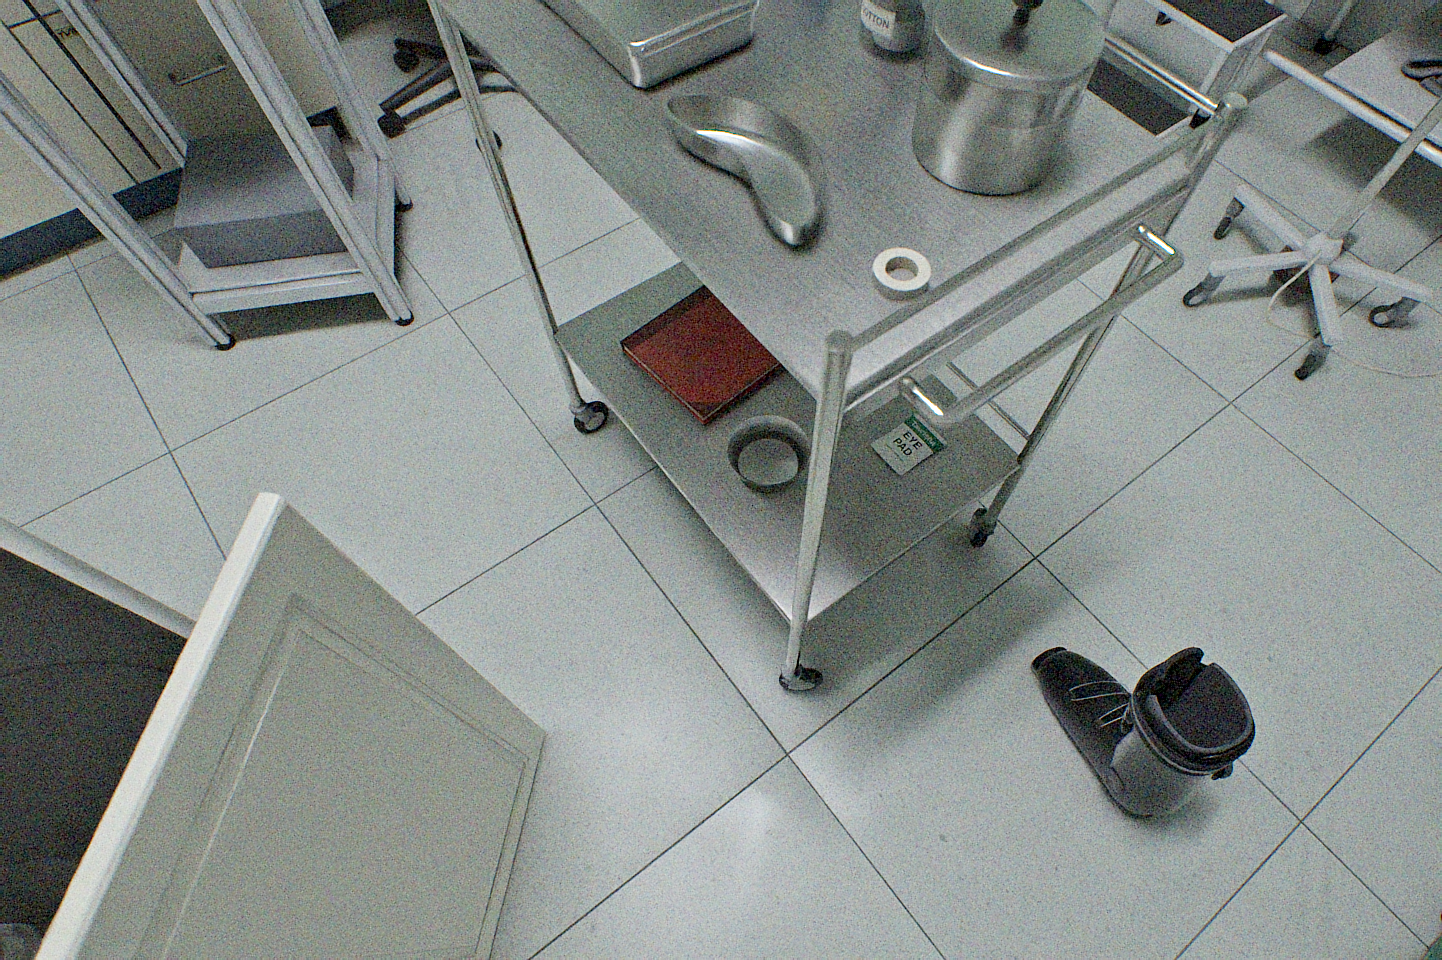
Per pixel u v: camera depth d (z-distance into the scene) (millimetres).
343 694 676
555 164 1894
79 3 1328
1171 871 1216
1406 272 1810
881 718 1311
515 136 1936
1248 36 1676
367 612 699
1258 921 1187
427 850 881
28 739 1022
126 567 1394
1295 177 1947
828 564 1105
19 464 1482
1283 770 1290
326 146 1535
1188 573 1447
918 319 632
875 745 1290
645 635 1364
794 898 1184
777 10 816
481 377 1603
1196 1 1719
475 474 1500
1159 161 649
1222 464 1558
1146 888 1204
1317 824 1253
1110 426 1592
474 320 1670
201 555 1409
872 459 1185
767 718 1305
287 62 1673
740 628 1375
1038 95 613
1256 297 1762
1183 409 1616
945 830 1234
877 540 1124
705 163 708
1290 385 1652
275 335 1637
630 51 712
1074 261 688
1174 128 1781
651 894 1181
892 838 1226
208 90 1622
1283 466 1560
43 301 1661
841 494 1157
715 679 1332
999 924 1176
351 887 726
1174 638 1389
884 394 633
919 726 1306
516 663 1336
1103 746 1203
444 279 1719
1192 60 2152
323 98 1767
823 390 575
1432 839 1248
